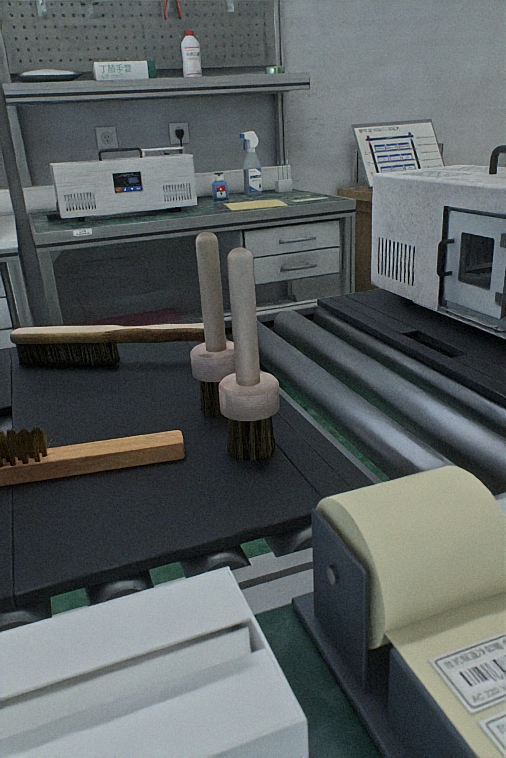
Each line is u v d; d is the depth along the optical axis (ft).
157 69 8.576
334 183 10.198
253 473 1.801
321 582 1.171
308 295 10.739
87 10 8.057
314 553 1.178
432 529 1.027
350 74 9.675
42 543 1.554
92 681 0.901
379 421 2.150
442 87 10.273
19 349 2.724
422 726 0.910
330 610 1.153
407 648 0.963
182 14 8.449
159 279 9.745
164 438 1.911
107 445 1.892
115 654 1.009
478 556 1.030
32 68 8.071
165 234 7.209
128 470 1.860
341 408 2.318
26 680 0.973
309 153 9.880
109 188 7.342
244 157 9.550
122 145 8.899
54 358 2.722
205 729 0.875
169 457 1.890
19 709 0.875
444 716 0.855
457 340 2.736
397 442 2.019
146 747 0.856
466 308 2.797
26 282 8.802
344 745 1.018
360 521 1.023
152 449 1.868
